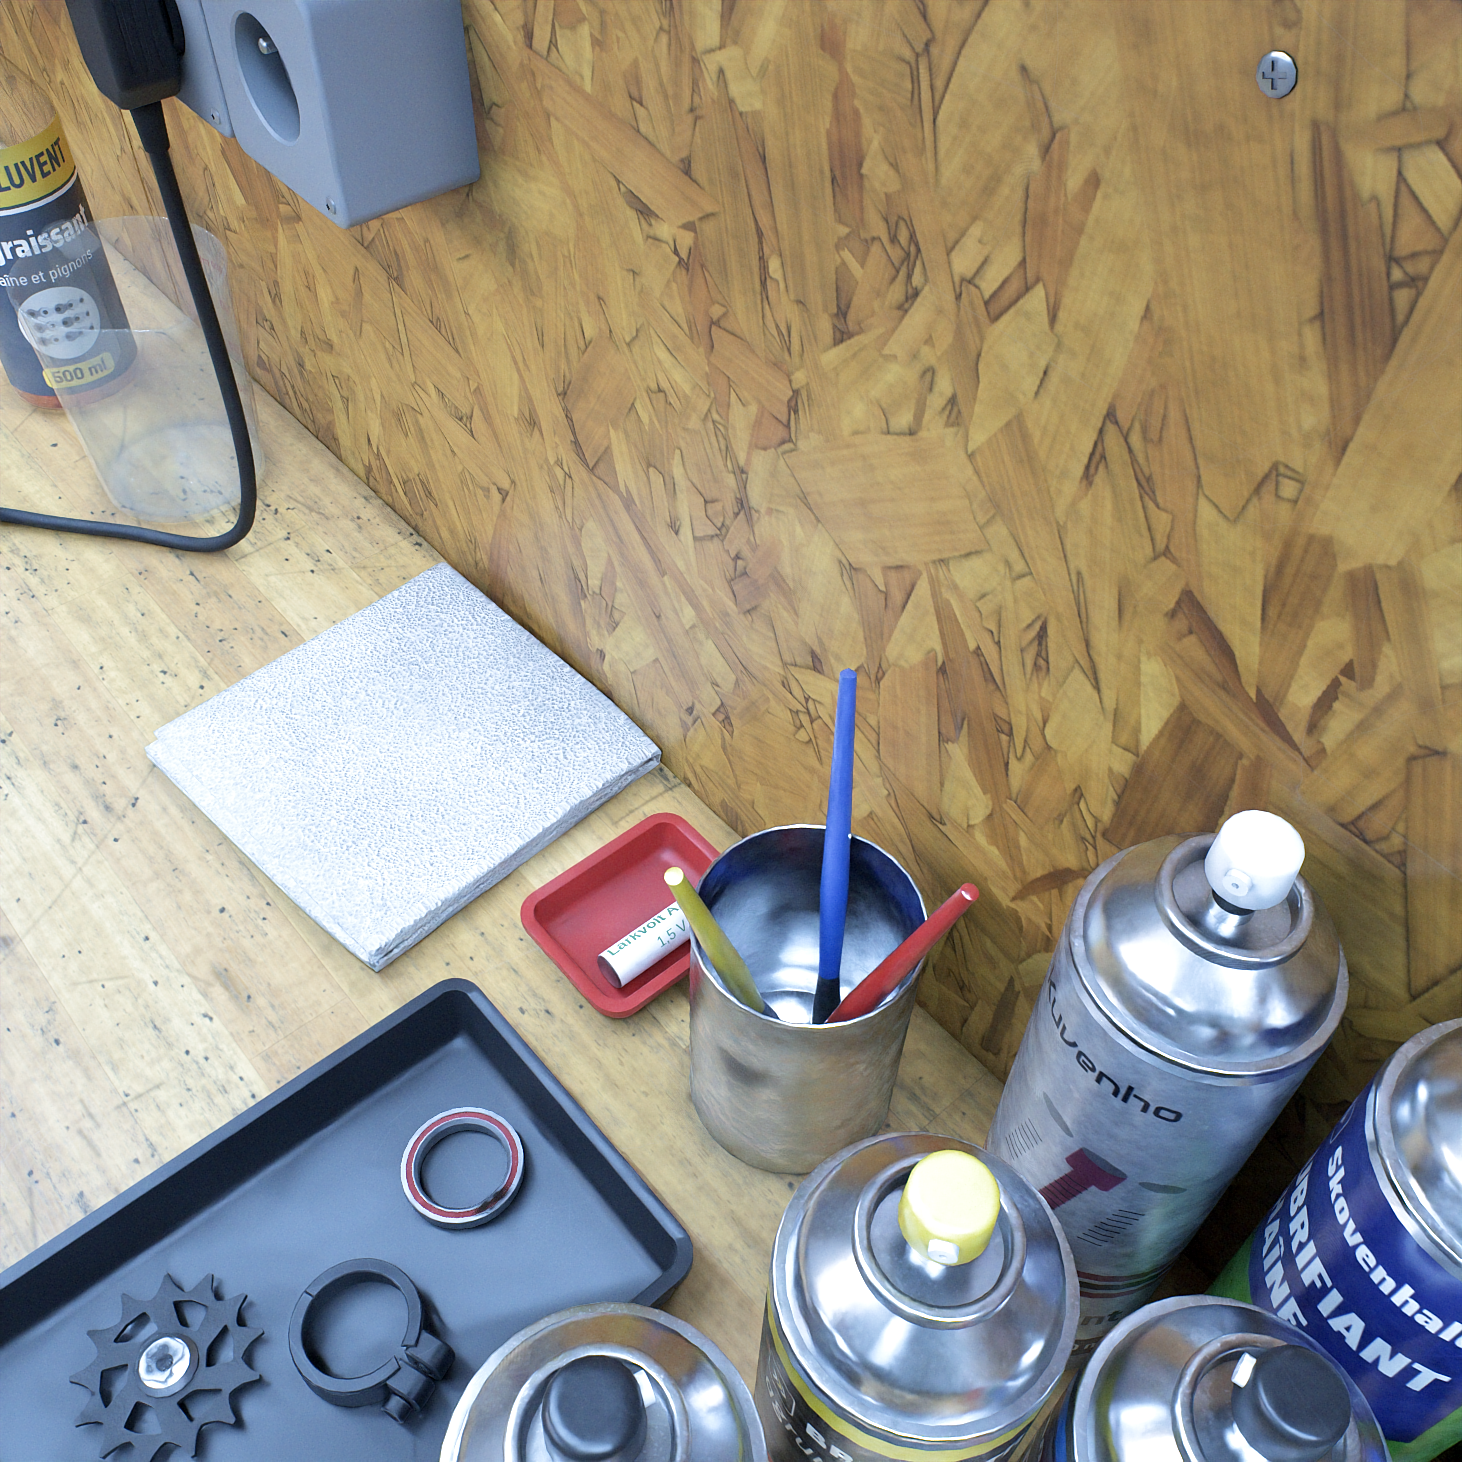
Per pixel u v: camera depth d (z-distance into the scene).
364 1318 0.456
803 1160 0.485
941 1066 0.521
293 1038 0.522
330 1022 0.526
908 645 0.427
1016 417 0.345
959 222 0.328
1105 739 0.379
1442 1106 0.276
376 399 0.659
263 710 0.607
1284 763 0.333
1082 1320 0.420
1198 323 0.291
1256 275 0.276
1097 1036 0.319
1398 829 0.317
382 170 0.458
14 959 0.540
